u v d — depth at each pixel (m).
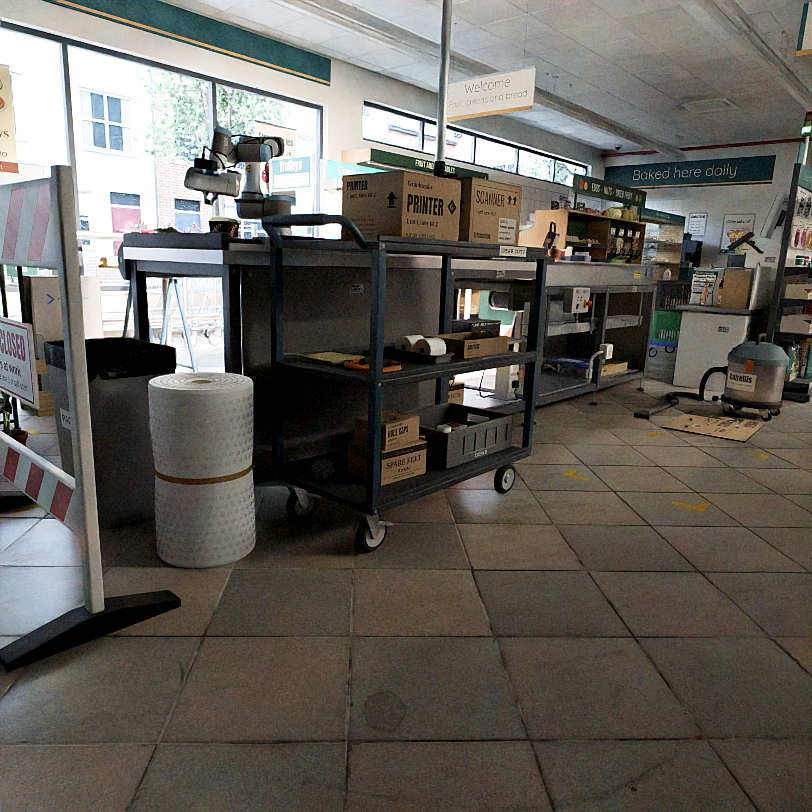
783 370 3.777
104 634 1.448
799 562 1.953
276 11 6.364
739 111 9.614
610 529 2.149
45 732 1.156
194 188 2.325
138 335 2.372
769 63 6.320
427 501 2.339
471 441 2.237
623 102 9.344
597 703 1.287
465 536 2.051
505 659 1.420
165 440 1.711
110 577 1.712
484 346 2.264
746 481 2.697
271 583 1.712
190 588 1.671
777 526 2.227
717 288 4.975
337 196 4.911
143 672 1.330
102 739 1.144
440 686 1.321
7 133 5.444
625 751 1.162
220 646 1.428
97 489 1.977
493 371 5.216
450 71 8.158
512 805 1.037
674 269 11.804
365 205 1.909
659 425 3.617
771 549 2.039
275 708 1.239
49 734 1.151
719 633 1.553
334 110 7.918
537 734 1.196
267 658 1.391
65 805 1.006
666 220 10.917
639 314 4.456
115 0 5.833
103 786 1.044
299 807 1.018
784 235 4.332
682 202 12.530
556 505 2.347
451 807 1.029
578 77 8.212
